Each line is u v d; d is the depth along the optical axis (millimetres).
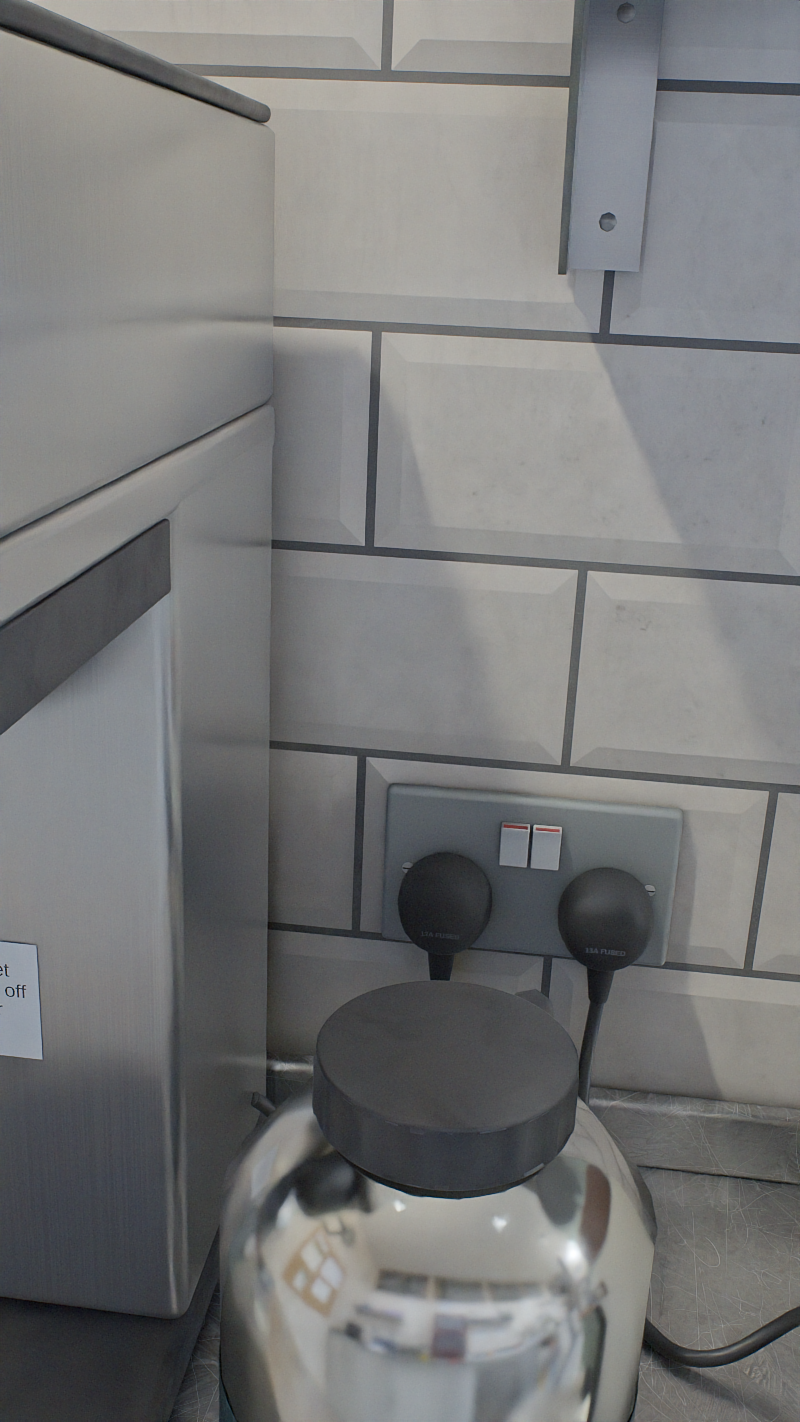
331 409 620
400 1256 378
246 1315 401
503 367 604
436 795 667
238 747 568
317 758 681
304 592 651
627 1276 398
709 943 685
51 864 493
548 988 708
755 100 558
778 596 624
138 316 391
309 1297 382
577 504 620
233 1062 610
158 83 404
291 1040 735
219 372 487
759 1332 582
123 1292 555
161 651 461
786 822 659
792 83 555
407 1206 385
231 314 497
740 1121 698
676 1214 682
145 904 493
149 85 387
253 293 528
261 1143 430
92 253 350
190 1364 579
